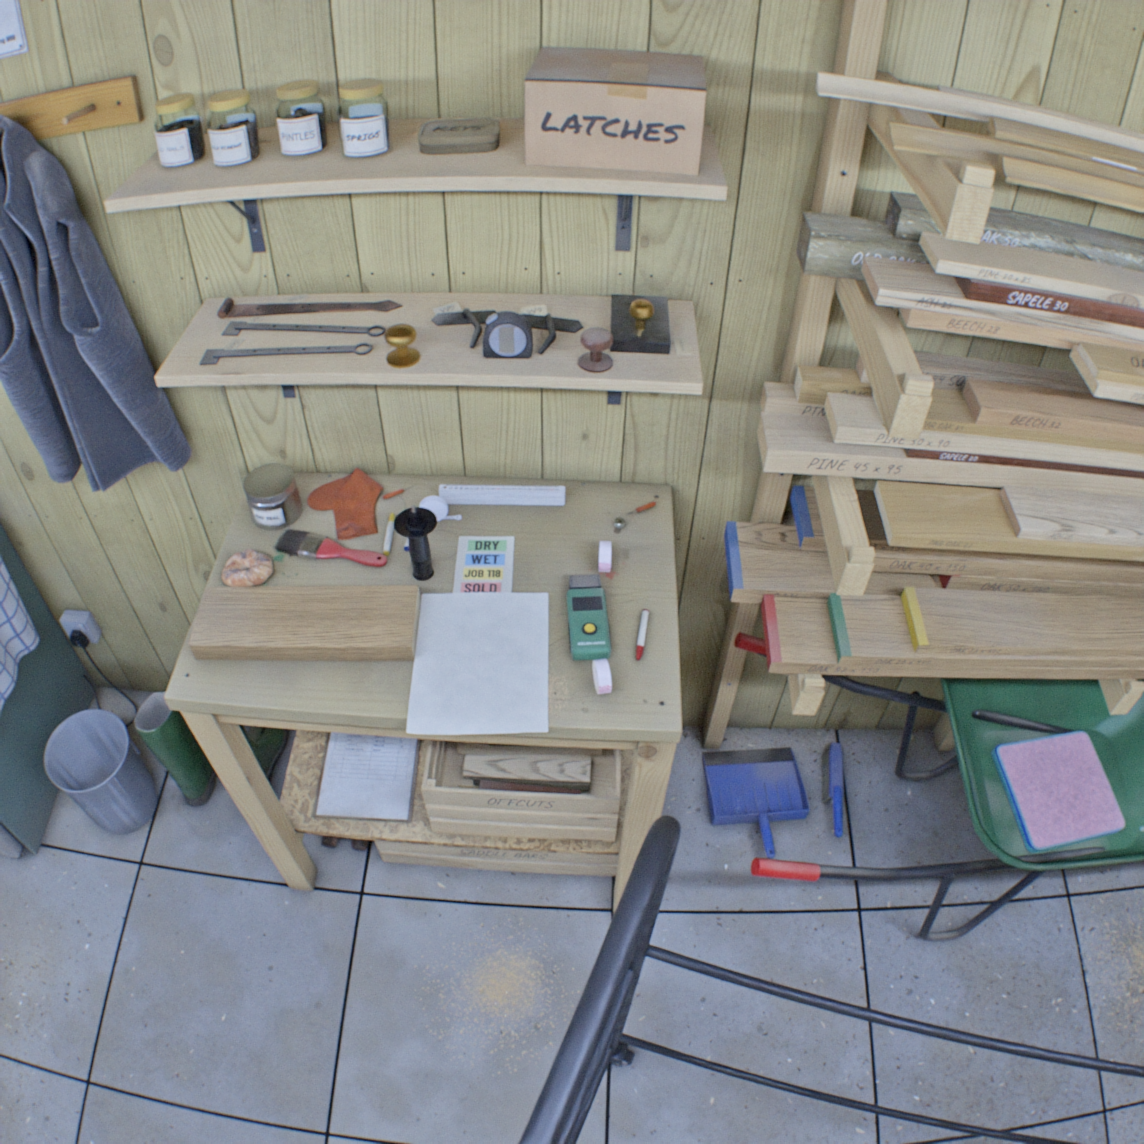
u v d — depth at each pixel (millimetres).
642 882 764
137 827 2080
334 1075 1710
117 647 2223
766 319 1439
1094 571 1517
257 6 1047
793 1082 1722
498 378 1267
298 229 1334
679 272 1382
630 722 1360
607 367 1274
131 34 1059
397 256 1374
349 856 2081
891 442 1308
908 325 1117
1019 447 1297
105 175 1238
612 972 707
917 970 1891
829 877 1578
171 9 1036
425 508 1483
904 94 977
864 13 979
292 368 1276
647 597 1530
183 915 1940
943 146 859
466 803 1793
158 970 1837
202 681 1385
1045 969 1867
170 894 1974
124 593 2047
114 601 2074
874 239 1149
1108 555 1252
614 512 1667
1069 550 1249
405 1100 1683
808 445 1339
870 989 1866
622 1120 1670
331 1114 1648
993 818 1808
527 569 1567
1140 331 1081
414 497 1685
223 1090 1658
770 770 2269
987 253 1078
